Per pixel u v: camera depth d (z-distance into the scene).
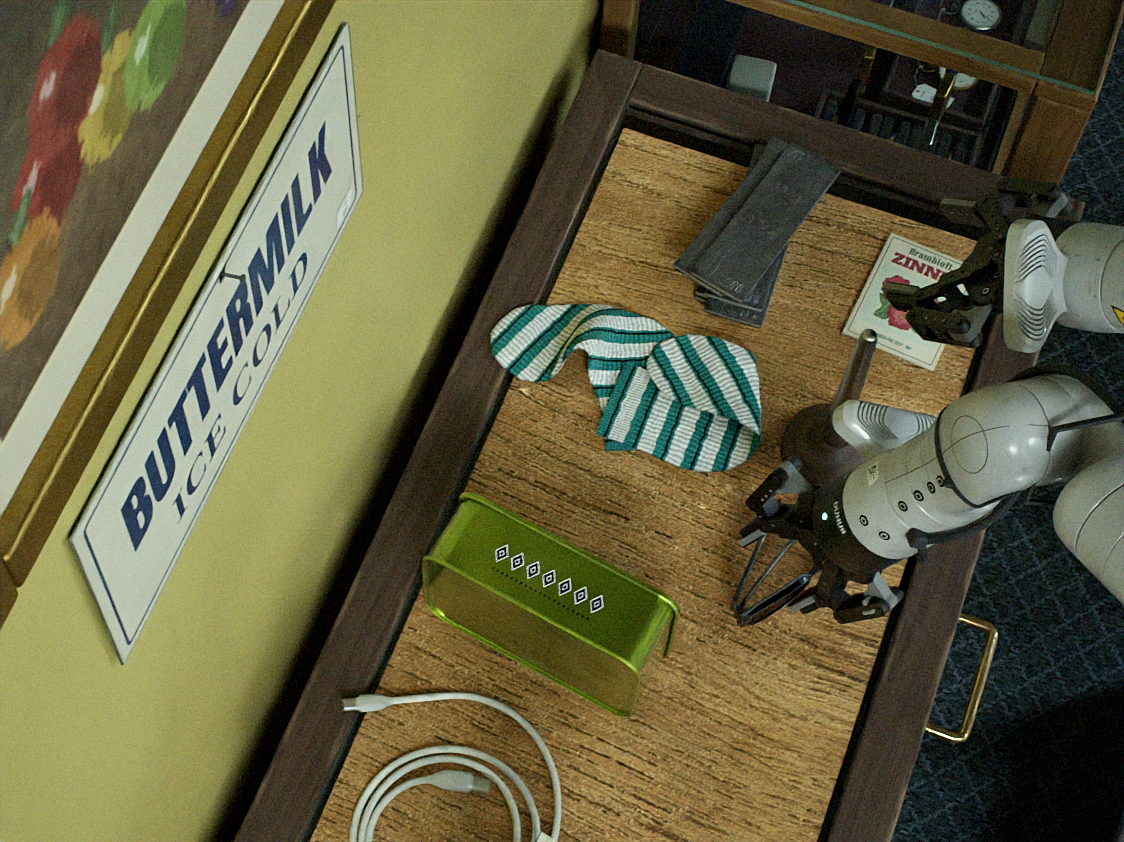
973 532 1.373
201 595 1.309
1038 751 2.489
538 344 1.707
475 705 1.565
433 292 1.676
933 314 1.481
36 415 0.914
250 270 1.159
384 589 1.602
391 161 1.401
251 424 1.287
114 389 0.962
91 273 0.920
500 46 1.606
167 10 0.901
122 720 1.234
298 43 1.051
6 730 1.042
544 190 1.779
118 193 0.919
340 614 1.593
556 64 1.853
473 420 1.673
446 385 1.688
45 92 0.809
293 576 1.538
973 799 2.461
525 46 1.697
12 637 1.004
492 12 1.540
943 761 2.483
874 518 1.408
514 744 1.551
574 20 1.864
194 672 1.357
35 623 1.029
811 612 1.602
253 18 1.012
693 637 1.592
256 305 1.192
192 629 1.316
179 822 1.456
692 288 1.741
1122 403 2.715
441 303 1.721
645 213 1.776
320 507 1.547
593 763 1.544
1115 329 1.380
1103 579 1.218
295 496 1.460
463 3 1.445
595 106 1.821
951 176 1.788
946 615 1.594
